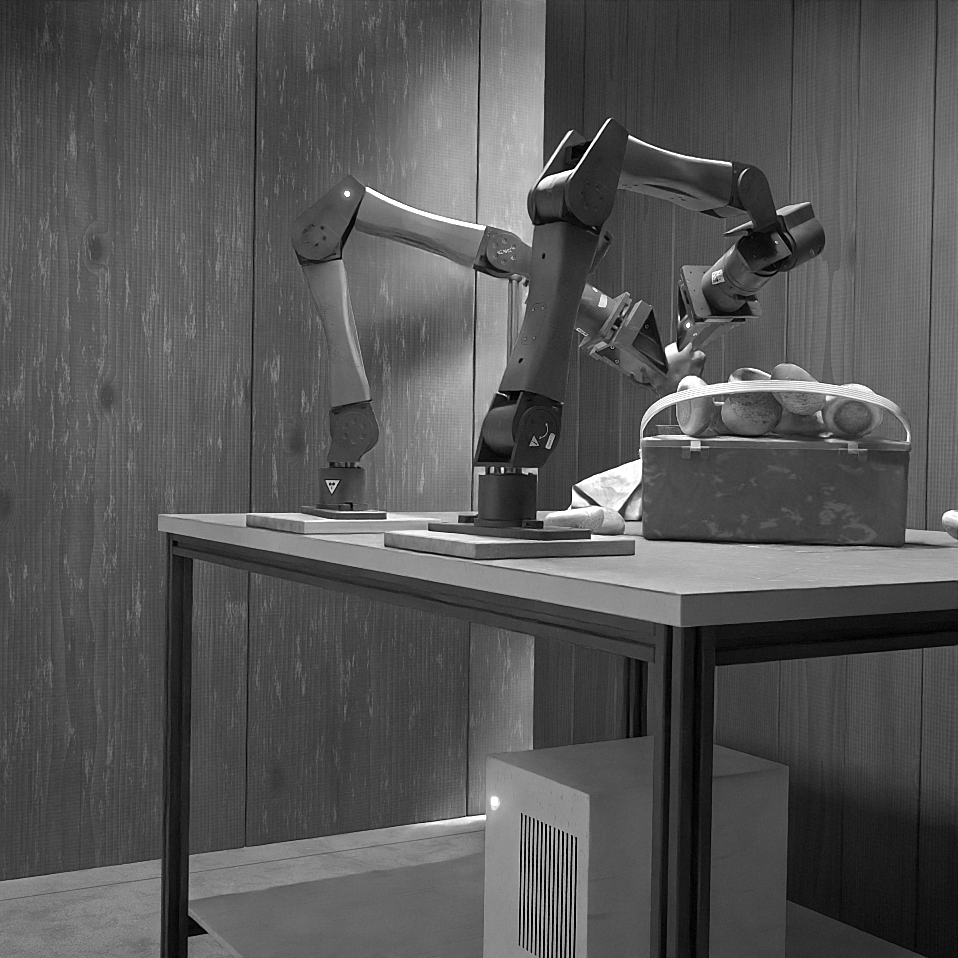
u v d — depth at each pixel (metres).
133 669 3.115
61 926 2.705
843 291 2.610
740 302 1.696
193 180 3.161
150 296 3.116
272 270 3.265
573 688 3.412
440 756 3.528
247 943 2.003
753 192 1.611
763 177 1.620
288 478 3.297
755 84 2.831
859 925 2.562
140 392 3.109
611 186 1.487
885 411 2.514
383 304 3.416
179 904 2.150
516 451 1.425
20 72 2.960
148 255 3.111
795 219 1.668
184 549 2.074
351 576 1.583
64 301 3.018
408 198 3.445
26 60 2.966
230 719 3.236
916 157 2.454
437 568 1.369
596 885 1.719
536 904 1.809
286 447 3.293
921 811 2.434
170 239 3.136
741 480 1.673
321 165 3.323
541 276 1.483
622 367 1.892
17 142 2.960
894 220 2.498
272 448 3.275
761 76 2.815
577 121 3.408
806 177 2.699
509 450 1.451
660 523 1.694
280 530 1.755
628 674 2.624
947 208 2.392
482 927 2.087
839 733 2.611
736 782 1.837
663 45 3.104
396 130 3.423
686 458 1.685
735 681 2.873
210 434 3.195
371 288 3.398
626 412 3.219
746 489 1.673
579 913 1.725
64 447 3.026
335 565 1.603
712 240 2.949
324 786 3.364
